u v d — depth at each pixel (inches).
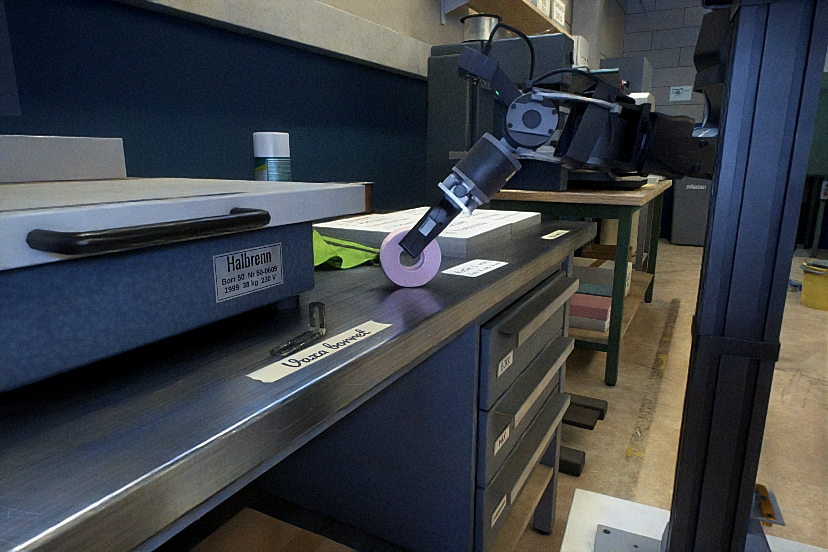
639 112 22.53
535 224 46.33
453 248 31.48
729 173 17.32
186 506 10.82
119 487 9.66
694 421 19.34
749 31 16.35
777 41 16.12
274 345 16.86
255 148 35.66
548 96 21.53
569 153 22.41
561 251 37.02
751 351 18.05
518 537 42.34
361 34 64.19
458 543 33.89
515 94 22.72
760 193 17.09
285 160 36.01
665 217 243.22
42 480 9.86
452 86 66.28
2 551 8.10
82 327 13.64
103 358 14.25
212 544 31.78
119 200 14.18
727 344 18.30
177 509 10.63
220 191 17.71
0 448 10.93
